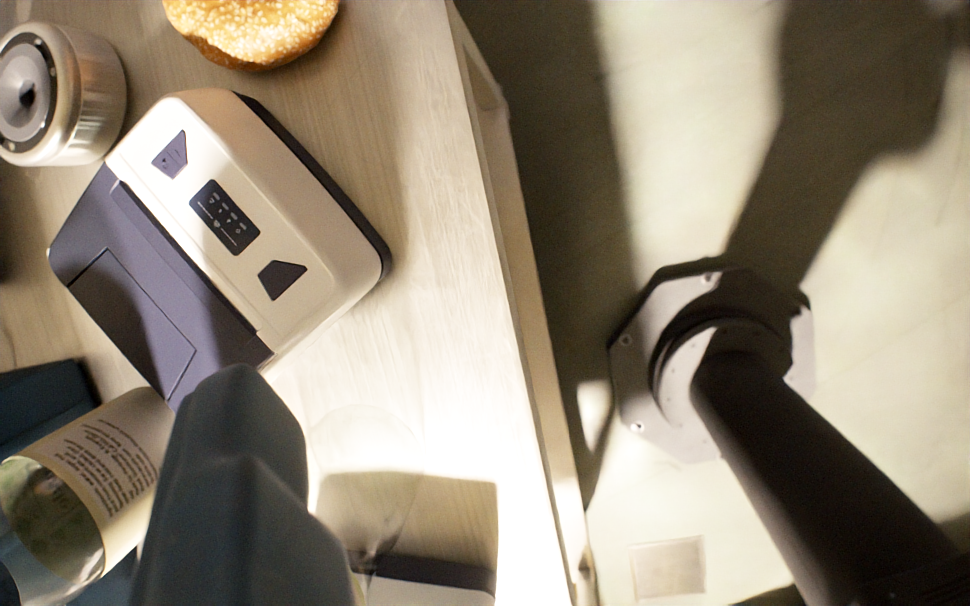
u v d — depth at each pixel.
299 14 0.191
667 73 0.982
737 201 1.026
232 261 0.186
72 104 0.196
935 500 1.134
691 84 0.981
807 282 1.048
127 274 0.190
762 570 1.239
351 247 0.201
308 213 0.192
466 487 0.260
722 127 0.994
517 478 0.255
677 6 0.947
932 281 1.009
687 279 1.033
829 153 0.977
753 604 1.269
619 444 1.195
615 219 1.067
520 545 0.265
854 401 1.099
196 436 0.059
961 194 0.955
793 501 0.562
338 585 0.053
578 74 1.003
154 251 0.186
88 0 0.219
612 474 1.218
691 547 1.241
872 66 0.922
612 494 1.232
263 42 0.193
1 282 0.268
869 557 0.430
